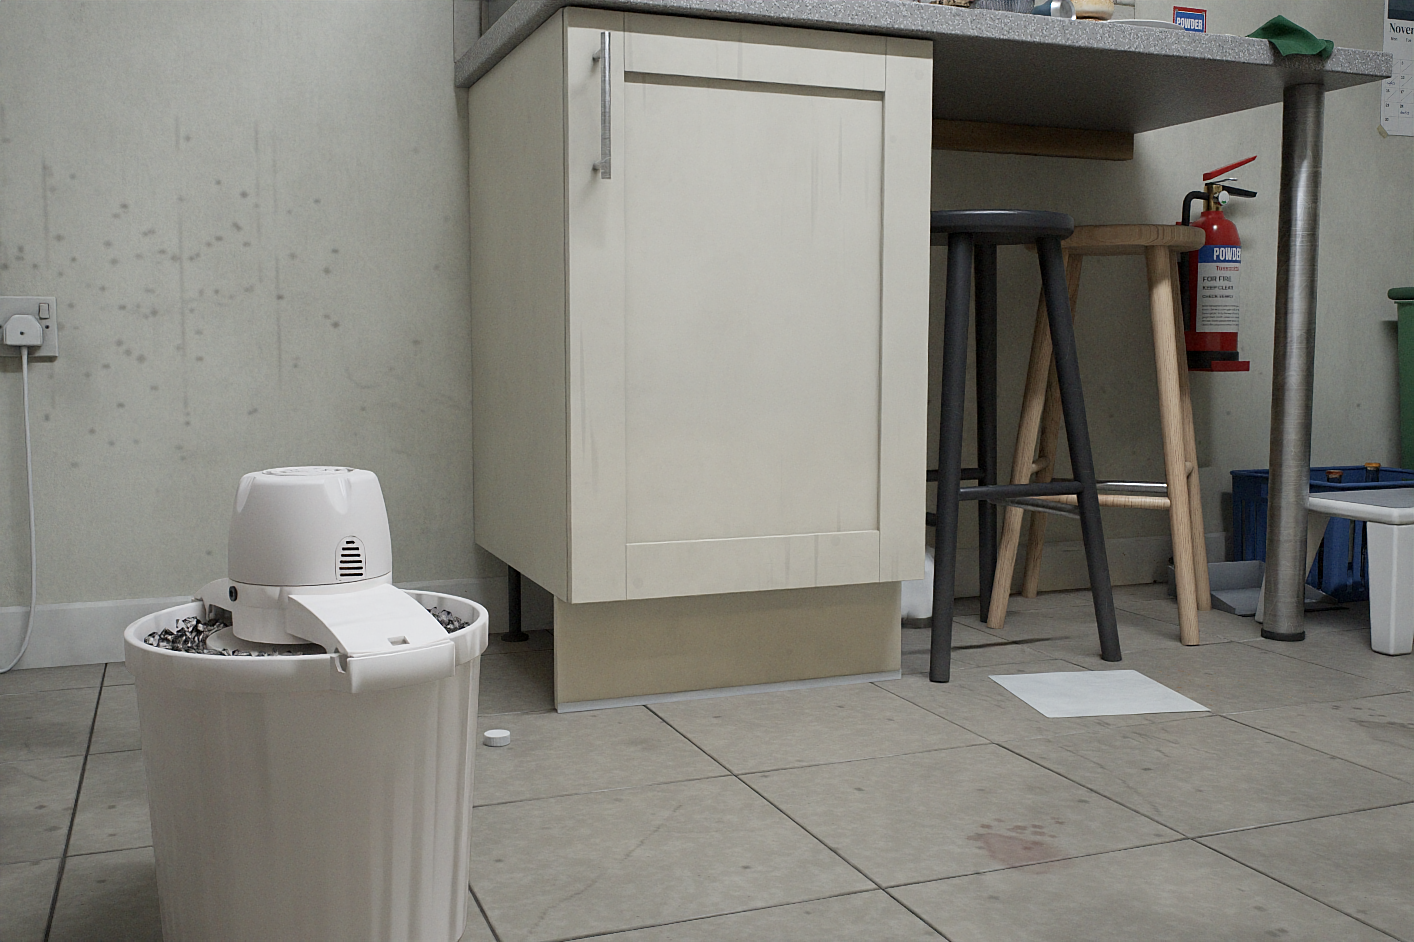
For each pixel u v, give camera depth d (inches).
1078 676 75.42
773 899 45.17
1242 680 74.87
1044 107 90.27
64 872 47.41
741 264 67.29
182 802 37.88
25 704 69.54
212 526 80.67
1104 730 65.07
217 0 78.41
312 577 39.24
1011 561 88.15
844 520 70.55
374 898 38.47
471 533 86.38
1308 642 84.50
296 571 39.13
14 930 42.70
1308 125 82.04
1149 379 104.70
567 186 63.65
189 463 79.91
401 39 82.33
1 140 75.00
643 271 65.47
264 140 79.96
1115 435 103.96
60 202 76.31
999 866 48.08
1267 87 83.18
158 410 79.06
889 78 69.06
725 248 66.91
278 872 37.46
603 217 64.20
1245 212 106.75
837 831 51.56
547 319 67.59
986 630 87.90
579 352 64.31
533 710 68.58
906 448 71.18
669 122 65.33
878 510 71.08
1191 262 100.88
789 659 72.56
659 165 65.32
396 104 82.54
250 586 39.45
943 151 96.52
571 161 63.42
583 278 64.09
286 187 80.62
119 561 78.96
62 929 42.79
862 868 47.90
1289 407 83.67
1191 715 67.74
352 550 39.84
